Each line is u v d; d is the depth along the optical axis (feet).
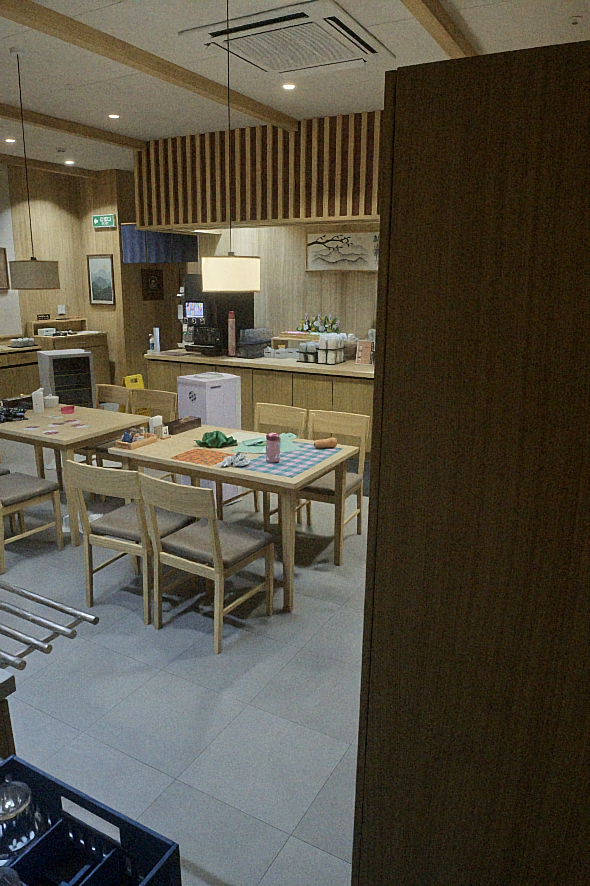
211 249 23.707
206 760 7.054
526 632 2.943
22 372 23.548
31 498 11.798
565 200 2.454
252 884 5.556
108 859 2.473
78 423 13.204
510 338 2.681
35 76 13.474
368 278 20.899
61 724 7.591
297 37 11.066
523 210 2.539
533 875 3.221
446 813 3.406
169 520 10.359
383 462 3.114
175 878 2.353
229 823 6.212
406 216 2.781
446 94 2.580
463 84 2.538
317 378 18.981
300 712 7.876
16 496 11.457
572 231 2.467
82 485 9.574
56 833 2.619
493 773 3.202
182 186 19.806
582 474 2.659
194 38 11.206
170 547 9.448
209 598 10.708
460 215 2.666
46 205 25.122
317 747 7.274
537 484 2.764
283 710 7.911
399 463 3.073
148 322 28.123
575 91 2.348
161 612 9.718
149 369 22.241
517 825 3.201
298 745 7.304
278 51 11.807
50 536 13.202
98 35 10.966
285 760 7.068
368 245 20.586
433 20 9.780
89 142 20.237
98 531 10.112
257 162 18.281
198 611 10.283
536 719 3.016
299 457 10.790
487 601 3.006
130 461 11.353
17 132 18.706
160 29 10.956
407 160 2.722
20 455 19.229
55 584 11.124
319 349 19.658
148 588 9.736
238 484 10.232
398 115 2.696
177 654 9.086
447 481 2.970
